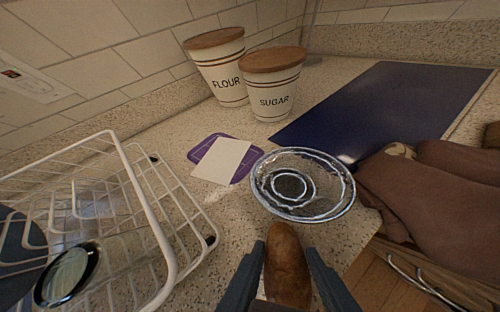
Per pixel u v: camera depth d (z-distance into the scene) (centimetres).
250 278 9.0
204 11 29.7
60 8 19.6
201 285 16.1
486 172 14.1
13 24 18.4
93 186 26.6
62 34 21.1
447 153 16.8
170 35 29.1
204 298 15.4
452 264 14.4
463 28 29.8
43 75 22.6
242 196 22.1
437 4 30.0
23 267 16.4
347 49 45.9
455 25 30.1
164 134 36.9
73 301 17.3
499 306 24.6
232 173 24.6
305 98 36.1
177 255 18.5
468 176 14.9
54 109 26.4
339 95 34.0
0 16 17.5
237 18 34.7
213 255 17.8
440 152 17.1
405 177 15.1
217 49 23.5
